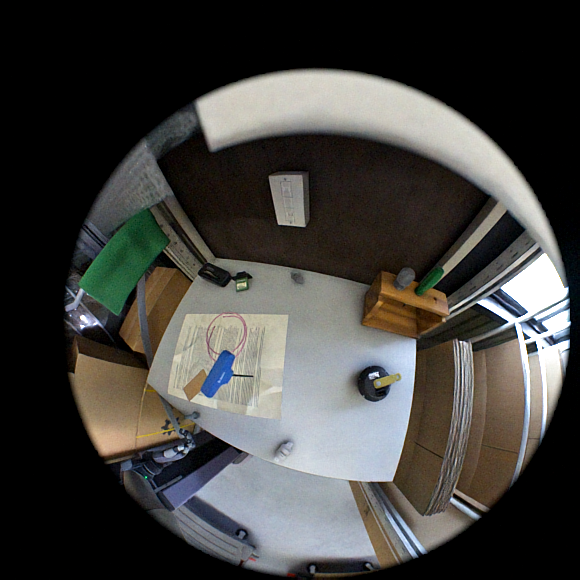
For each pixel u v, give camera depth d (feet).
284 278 1.544
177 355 1.158
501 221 0.412
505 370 1.025
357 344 1.267
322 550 1.281
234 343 1.241
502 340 2.087
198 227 1.233
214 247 1.554
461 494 0.784
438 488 0.658
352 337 1.293
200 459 1.310
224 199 0.904
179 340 1.224
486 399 1.206
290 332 1.300
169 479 0.661
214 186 0.774
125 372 1.039
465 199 0.458
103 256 0.353
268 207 0.970
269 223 1.127
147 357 1.305
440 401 1.253
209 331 1.279
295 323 1.335
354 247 1.178
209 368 1.135
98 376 0.589
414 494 0.836
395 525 0.554
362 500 1.596
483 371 1.432
